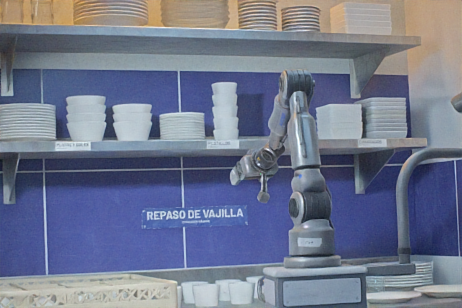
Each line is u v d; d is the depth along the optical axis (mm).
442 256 3235
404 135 3156
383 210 3362
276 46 3052
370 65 3236
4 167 2924
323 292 2092
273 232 3216
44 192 2967
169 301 2466
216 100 2991
